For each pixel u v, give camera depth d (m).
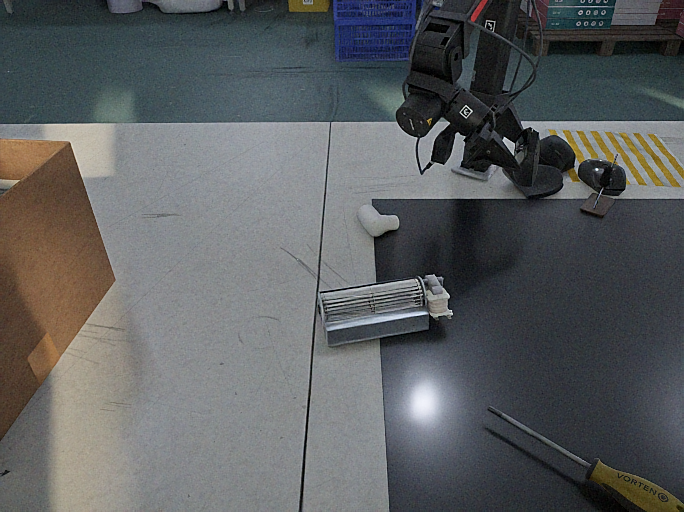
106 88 3.728
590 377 0.692
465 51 0.851
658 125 1.335
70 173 0.731
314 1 5.436
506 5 0.944
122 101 3.523
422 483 0.578
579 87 3.628
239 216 1.019
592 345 0.737
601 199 1.036
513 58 4.157
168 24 5.151
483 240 0.940
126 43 4.638
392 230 0.969
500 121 0.934
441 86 0.841
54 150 0.734
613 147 1.234
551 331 0.759
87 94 3.638
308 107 3.393
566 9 4.249
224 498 0.571
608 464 0.593
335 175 1.145
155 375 0.708
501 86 1.036
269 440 0.627
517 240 0.939
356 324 0.737
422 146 1.254
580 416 0.644
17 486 0.584
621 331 0.758
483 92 1.029
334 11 3.923
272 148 1.255
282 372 0.710
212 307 0.814
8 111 3.412
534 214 1.006
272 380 0.699
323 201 1.061
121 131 1.345
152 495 0.575
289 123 1.371
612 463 0.594
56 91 3.696
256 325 0.782
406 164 1.182
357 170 1.162
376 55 4.114
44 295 0.693
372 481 0.585
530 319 0.780
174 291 0.845
